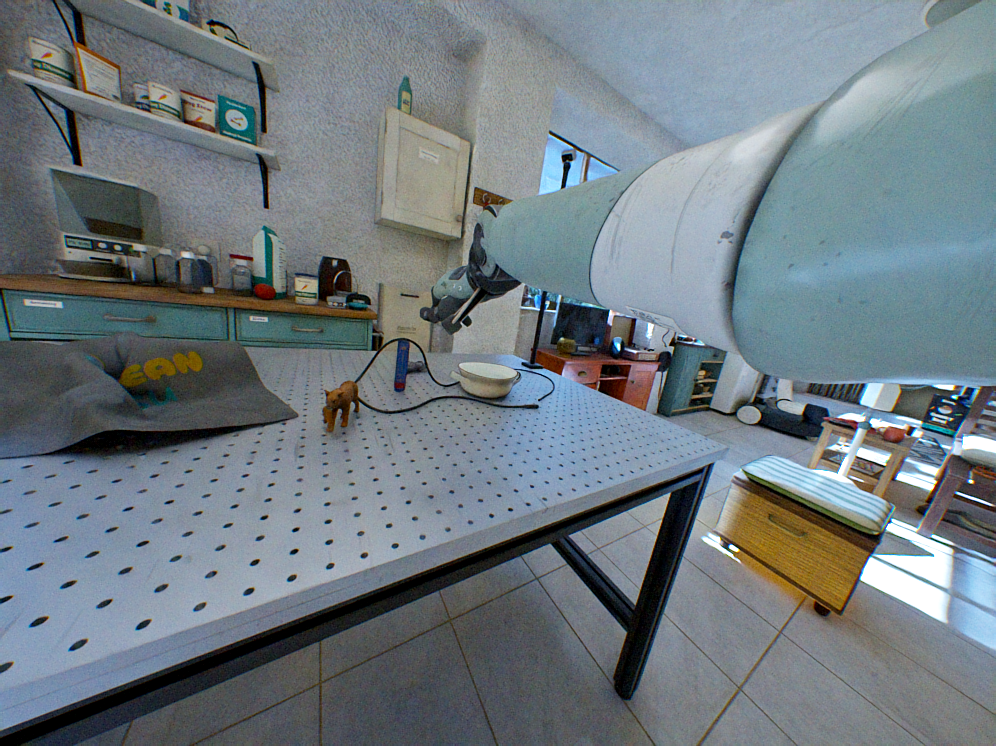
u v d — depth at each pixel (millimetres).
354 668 736
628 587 1070
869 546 965
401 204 1439
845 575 1007
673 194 103
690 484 618
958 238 51
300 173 1377
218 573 218
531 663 801
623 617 762
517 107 1576
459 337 1758
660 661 851
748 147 85
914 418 5007
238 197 1294
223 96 1196
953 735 781
